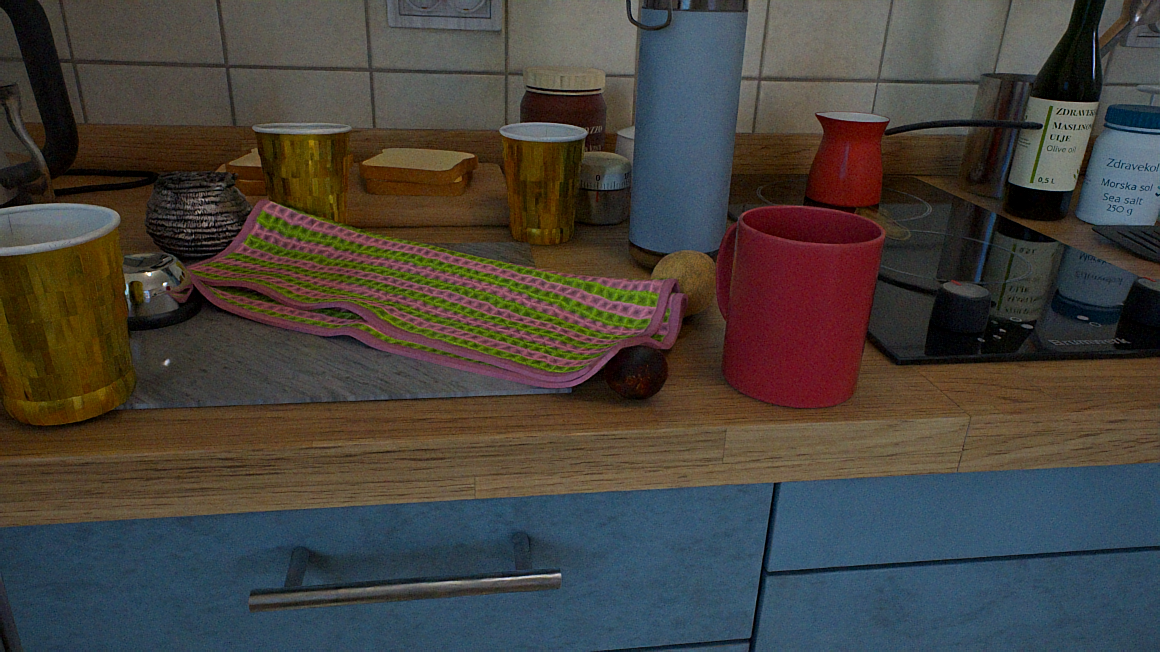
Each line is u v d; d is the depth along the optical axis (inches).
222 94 35.95
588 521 19.84
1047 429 18.78
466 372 19.05
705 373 19.80
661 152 24.78
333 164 26.24
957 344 21.41
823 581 21.74
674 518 20.19
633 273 26.30
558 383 18.24
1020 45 40.47
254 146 36.39
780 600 21.78
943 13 39.27
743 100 39.48
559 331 20.89
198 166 36.38
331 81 36.40
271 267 24.43
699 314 23.29
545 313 21.78
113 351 16.54
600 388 18.88
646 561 20.59
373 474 16.63
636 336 20.32
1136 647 24.59
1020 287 25.73
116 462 15.70
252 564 18.89
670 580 20.95
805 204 34.42
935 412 18.43
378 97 36.95
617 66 37.96
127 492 15.98
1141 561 23.19
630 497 19.74
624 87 38.39
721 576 21.15
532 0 36.31
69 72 34.76
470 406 17.86
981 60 40.47
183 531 18.29
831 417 18.03
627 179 31.05
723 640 22.30
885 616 22.58
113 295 16.24
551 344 20.10
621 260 27.47
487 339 20.25
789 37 38.62
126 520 17.97
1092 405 19.05
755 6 37.84
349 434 16.61
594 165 30.37
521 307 21.98
